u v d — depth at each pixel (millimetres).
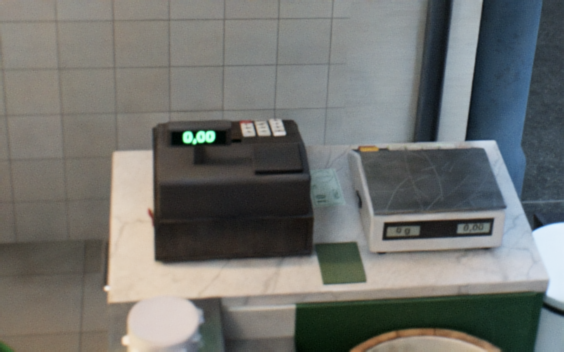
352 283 2492
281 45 3704
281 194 2463
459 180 2611
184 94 3732
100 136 3755
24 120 3687
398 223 2531
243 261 2521
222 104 3770
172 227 2447
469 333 2574
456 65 3839
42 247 3885
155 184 2536
